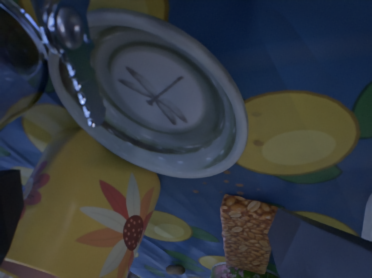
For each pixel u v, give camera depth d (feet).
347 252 0.239
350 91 0.471
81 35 0.178
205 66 0.404
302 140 0.587
